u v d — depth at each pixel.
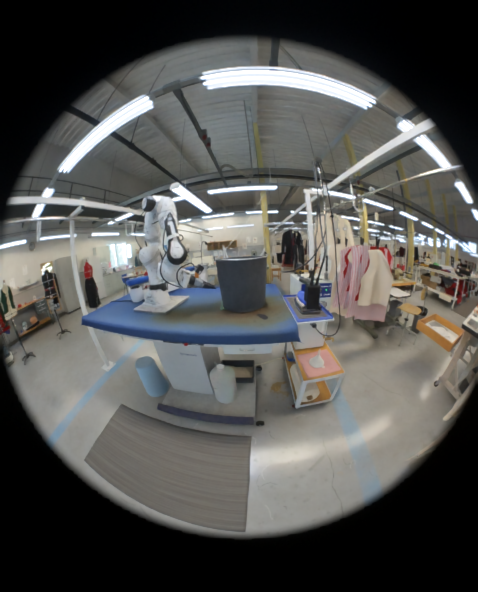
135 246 6.827
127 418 0.708
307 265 3.181
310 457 0.486
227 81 0.453
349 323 2.090
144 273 4.474
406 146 1.781
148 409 0.881
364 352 1.373
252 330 0.593
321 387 1.005
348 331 1.884
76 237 3.216
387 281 0.938
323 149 4.949
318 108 2.257
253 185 3.571
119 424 0.614
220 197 13.577
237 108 2.765
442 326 0.587
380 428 0.458
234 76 0.393
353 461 0.324
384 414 0.553
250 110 2.755
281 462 0.499
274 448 0.618
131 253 6.540
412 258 3.972
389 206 3.207
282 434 0.724
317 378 0.801
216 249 7.447
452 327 0.448
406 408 0.459
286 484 0.323
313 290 0.654
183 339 0.604
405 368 0.859
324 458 0.443
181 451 0.564
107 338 1.907
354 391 0.924
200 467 0.463
